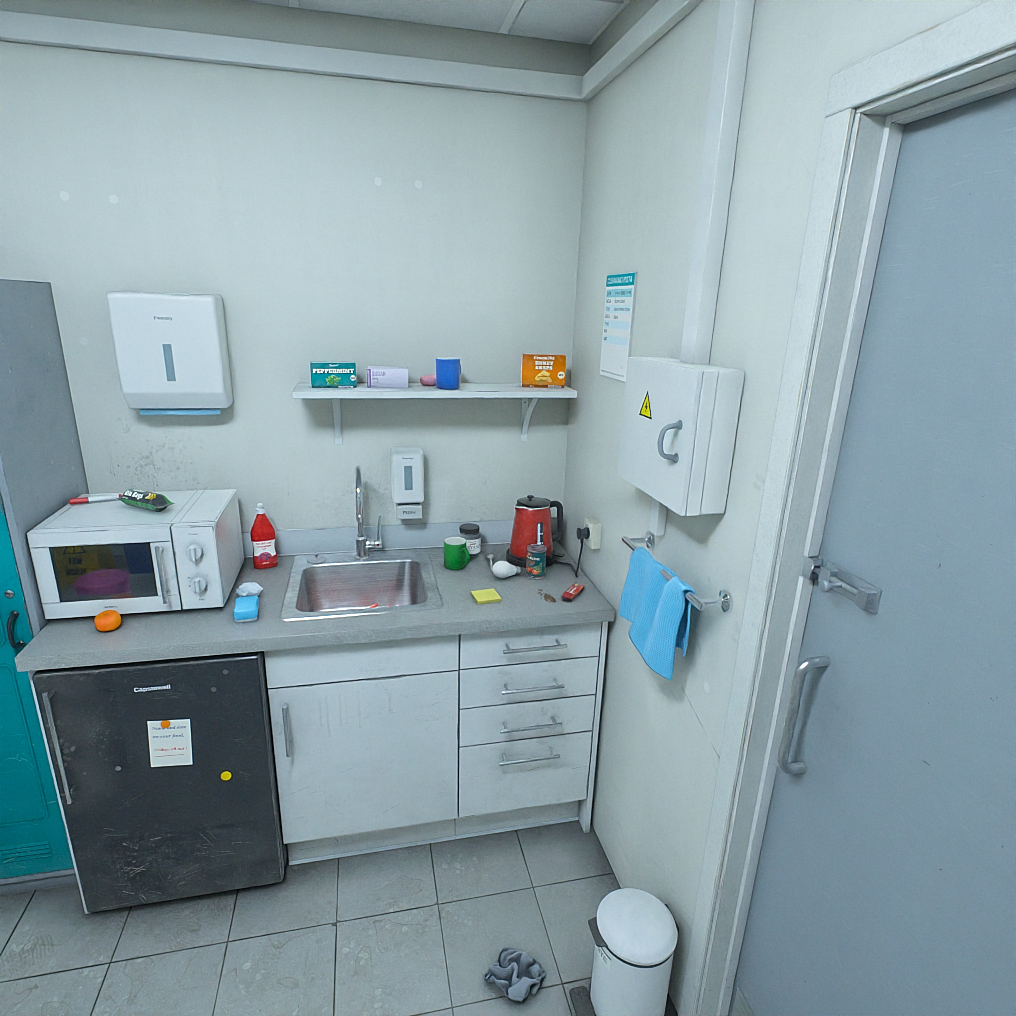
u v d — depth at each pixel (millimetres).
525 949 1803
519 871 2052
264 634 1698
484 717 1964
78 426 1967
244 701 1725
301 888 1970
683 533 1510
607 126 1853
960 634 890
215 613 1804
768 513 1170
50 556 1667
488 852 2120
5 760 1783
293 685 1786
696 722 1486
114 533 1683
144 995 1656
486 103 1939
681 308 1475
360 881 2000
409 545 2322
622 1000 1531
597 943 1520
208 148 1818
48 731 1630
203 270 1910
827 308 1023
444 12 1750
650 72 1577
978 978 885
